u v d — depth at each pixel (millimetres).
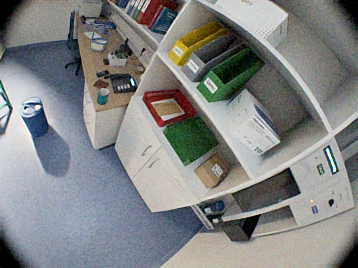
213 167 804
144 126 866
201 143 983
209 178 753
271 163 482
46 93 1225
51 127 1121
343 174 280
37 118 818
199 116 1046
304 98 372
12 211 449
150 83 864
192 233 1369
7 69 823
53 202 794
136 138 982
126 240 1004
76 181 1056
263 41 326
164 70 828
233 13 402
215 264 655
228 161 1031
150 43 1262
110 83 1002
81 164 1178
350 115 187
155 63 723
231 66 610
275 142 521
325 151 345
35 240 475
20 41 950
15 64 947
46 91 1234
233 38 600
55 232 650
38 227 563
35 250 421
